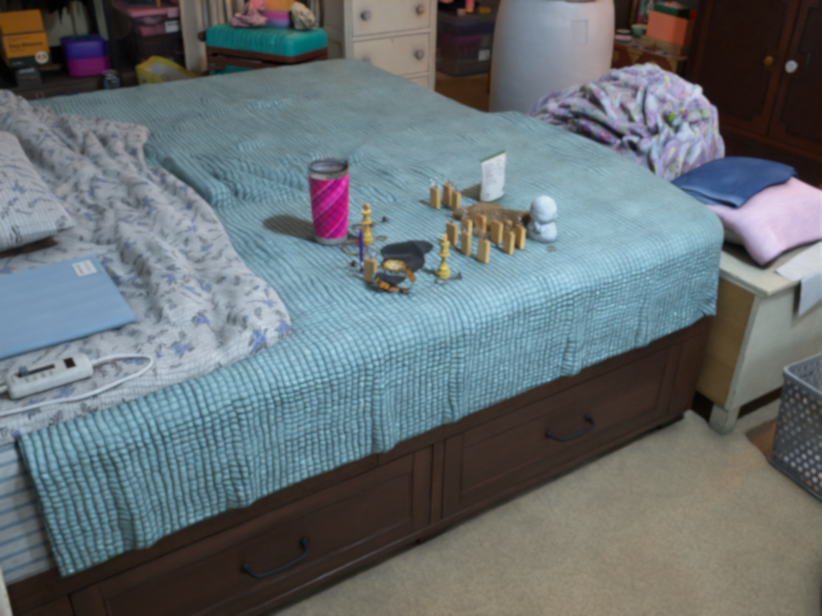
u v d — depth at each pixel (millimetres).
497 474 1905
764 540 1908
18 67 4259
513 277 1667
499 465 1893
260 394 1368
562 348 1763
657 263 1816
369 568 1824
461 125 2528
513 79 3250
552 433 1938
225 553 1535
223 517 1483
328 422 1480
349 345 1456
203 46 4537
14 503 1225
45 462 1207
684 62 4035
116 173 2045
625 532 1926
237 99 2751
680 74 4060
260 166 2185
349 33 4046
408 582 1791
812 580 1807
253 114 2612
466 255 1747
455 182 2113
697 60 3639
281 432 1428
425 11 4224
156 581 1472
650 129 2387
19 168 1761
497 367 1672
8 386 1242
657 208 1981
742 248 2183
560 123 2654
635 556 1862
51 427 1234
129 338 1406
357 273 1673
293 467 1484
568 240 1822
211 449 1358
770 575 1818
